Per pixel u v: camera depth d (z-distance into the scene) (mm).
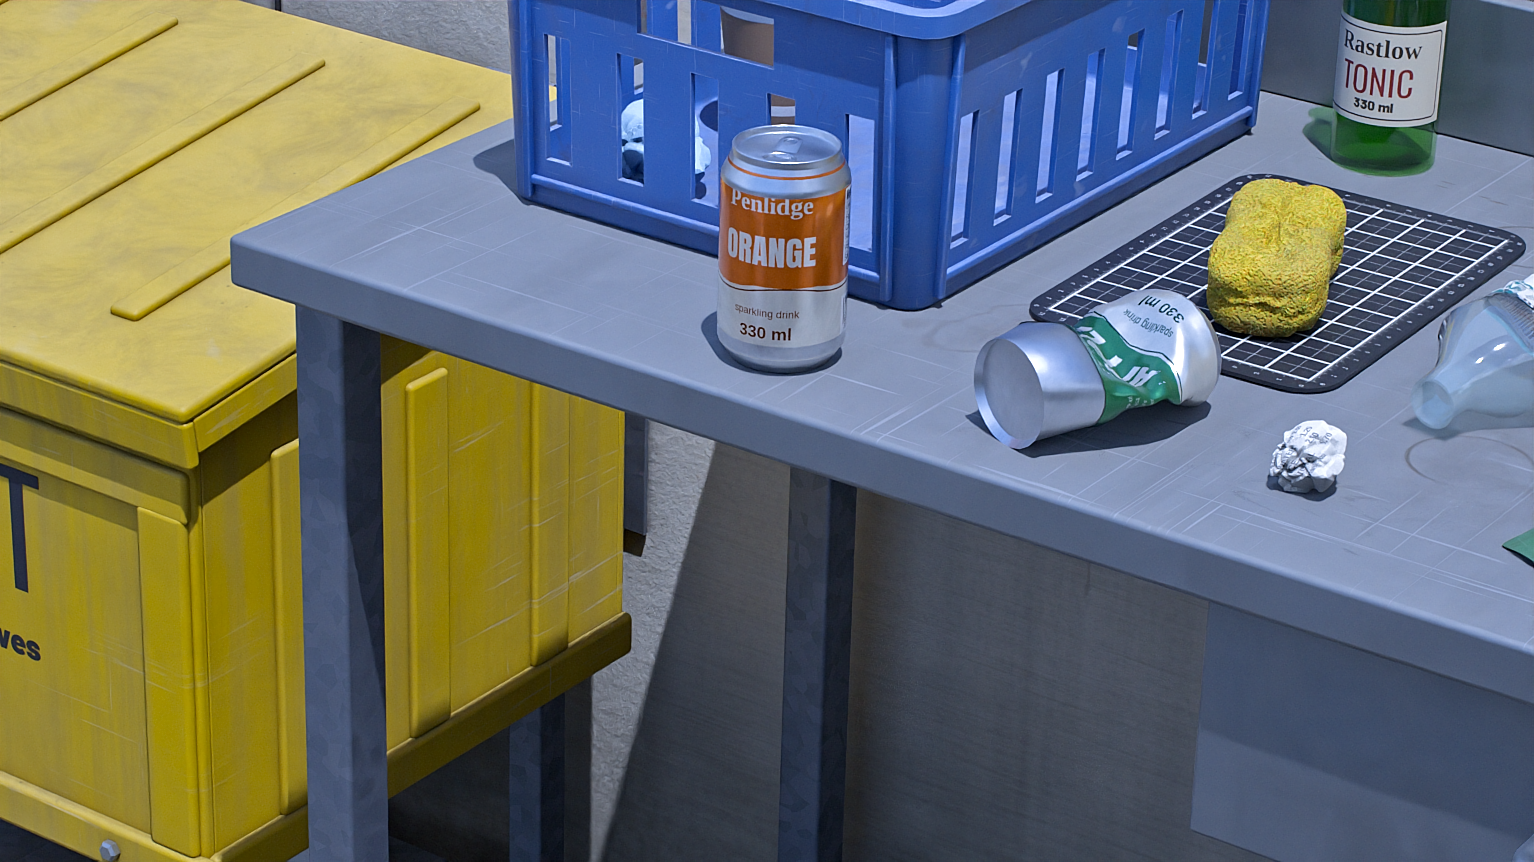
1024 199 2096
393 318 2060
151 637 2411
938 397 1942
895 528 2695
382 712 2257
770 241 1927
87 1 2827
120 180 2568
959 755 2729
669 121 2087
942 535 2672
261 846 2492
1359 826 1821
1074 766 2671
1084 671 2638
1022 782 2703
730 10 2214
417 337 2055
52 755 2518
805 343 1951
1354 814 1821
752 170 1921
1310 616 1776
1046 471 1866
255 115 2649
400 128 2620
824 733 2697
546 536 2673
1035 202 2108
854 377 1962
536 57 2127
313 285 2088
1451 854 1796
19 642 2499
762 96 2043
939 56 1977
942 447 1888
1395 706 1787
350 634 2211
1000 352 1887
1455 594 1758
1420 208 2200
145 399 2326
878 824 2796
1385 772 1802
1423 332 2035
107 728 2475
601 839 2969
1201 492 1849
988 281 2084
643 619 2866
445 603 2595
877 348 1997
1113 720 2637
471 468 2587
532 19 2119
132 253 2484
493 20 2759
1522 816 1766
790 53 2021
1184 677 2590
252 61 2723
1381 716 1793
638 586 2858
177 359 2362
